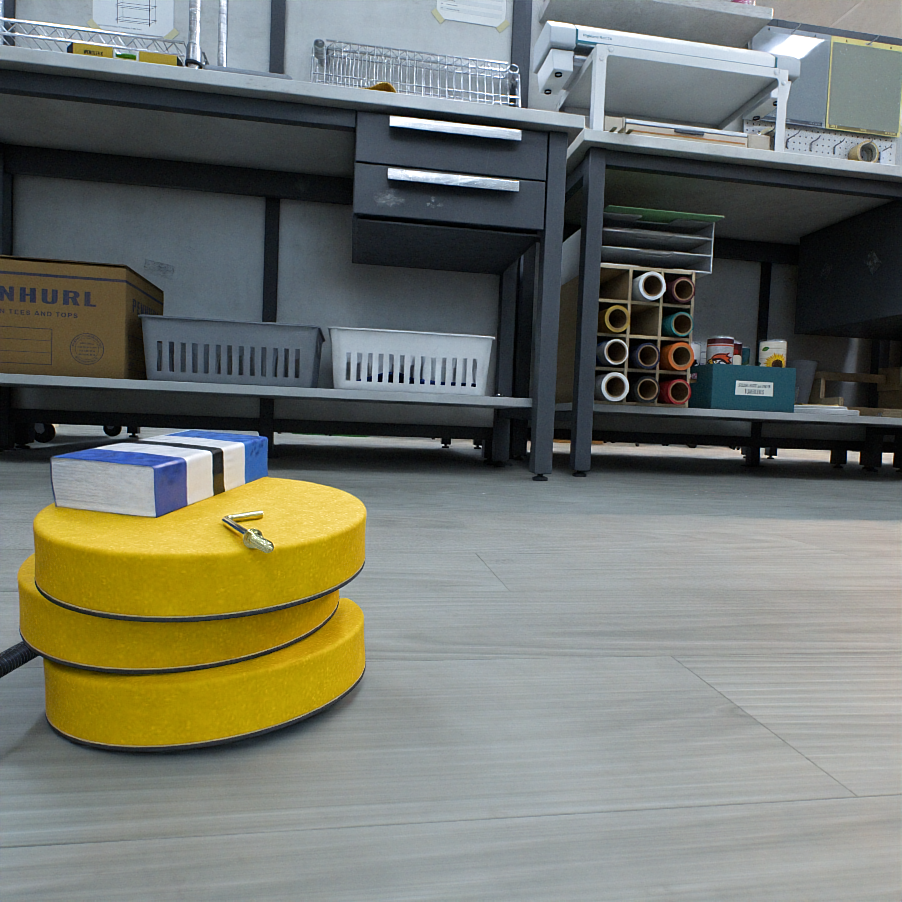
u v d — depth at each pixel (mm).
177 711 261
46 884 192
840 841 228
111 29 1850
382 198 1485
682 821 235
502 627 448
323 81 1880
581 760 275
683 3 2272
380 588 537
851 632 470
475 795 246
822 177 1829
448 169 1505
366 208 1480
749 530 933
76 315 1466
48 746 269
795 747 294
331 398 1582
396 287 2014
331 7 1944
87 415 1884
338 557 293
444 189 1506
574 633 442
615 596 542
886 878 210
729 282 2576
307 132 1606
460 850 215
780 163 1771
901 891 204
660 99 2292
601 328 1798
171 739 261
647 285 1844
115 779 247
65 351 1466
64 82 1376
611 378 1805
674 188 1988
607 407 1802
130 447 333
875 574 671
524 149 1531
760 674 381
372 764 265
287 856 208
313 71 1868
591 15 2347
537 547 741
